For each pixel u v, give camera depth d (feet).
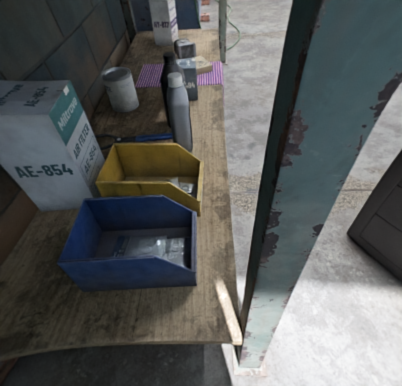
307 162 0.589
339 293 2.408
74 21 3.785
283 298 1.131
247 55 6.289
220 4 5.261
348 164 0.592
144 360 2.133
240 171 3.569
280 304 1.178
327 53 0.430
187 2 5.723
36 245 2.139
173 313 1.719
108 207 1.957
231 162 3.707
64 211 2.367
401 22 0.411
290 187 0.647
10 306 1.836
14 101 1.834
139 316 1.719
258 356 1.809
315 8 0.402
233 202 3.193
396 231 2.278
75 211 2.360
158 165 2.490
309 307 2.335
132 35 5.666
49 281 1.925
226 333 1.625
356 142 0.550
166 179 2.565
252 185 3.375
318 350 2.130
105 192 2.079
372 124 0.520
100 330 1.681
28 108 1.769
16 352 1.662
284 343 2.161
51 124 1.766
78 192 2.229
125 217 2.047
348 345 2.155
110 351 2.192
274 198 0.680
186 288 1.824
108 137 3.125
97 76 4.375
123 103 3.422
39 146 1.886
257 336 1.512
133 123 3.312
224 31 5.568
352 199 3.136
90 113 4.041
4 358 1.678
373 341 2.179
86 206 1.918
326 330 2.217
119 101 3.399
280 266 0.934
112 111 3.534
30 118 1.733
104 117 3.438
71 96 2.045
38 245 2.138
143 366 2.109
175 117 2.499
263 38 6.963
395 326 2.252
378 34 0.417
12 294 1.888
